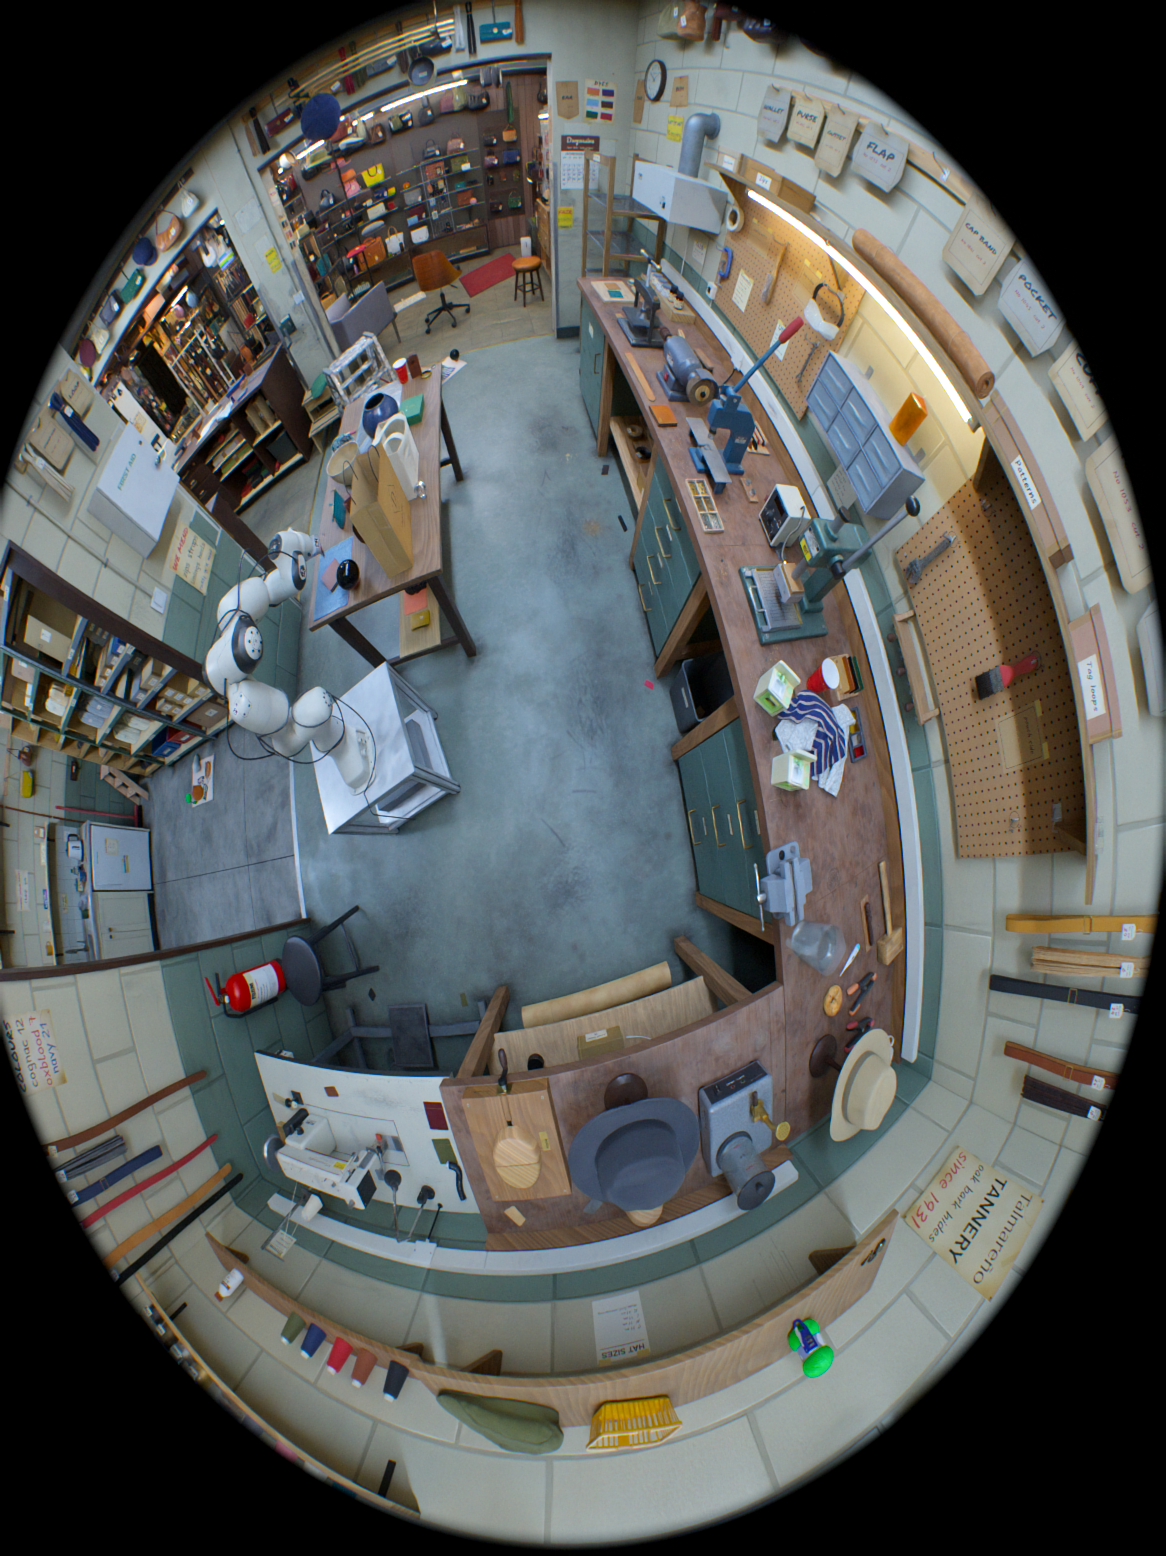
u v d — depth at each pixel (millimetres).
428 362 2324
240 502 2046
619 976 1683
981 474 254
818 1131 730
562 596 1946
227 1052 794
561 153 797
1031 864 276
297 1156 617
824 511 934
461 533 2010
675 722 1853
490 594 1949
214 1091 634
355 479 879
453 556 1987
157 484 501
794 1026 827
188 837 1732
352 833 1324
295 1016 1338
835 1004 810
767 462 1098
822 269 426
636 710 1860
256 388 1282
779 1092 795
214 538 1038
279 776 1807
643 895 1737
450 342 2370
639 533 1682
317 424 1978
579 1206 750
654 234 1145
